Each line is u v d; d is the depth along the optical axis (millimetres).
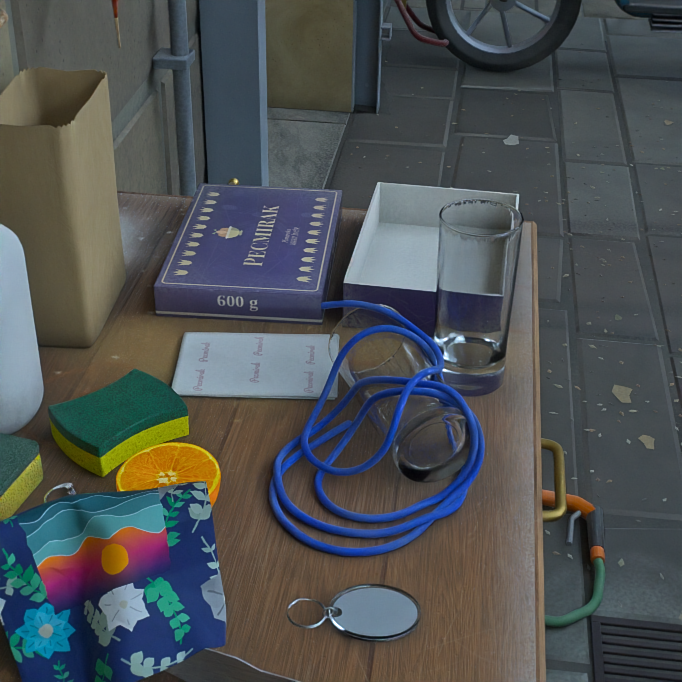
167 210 1219
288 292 1014
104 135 982
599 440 2224
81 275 950
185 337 998
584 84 3924
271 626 721
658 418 2287
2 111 943
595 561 1909
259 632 717
